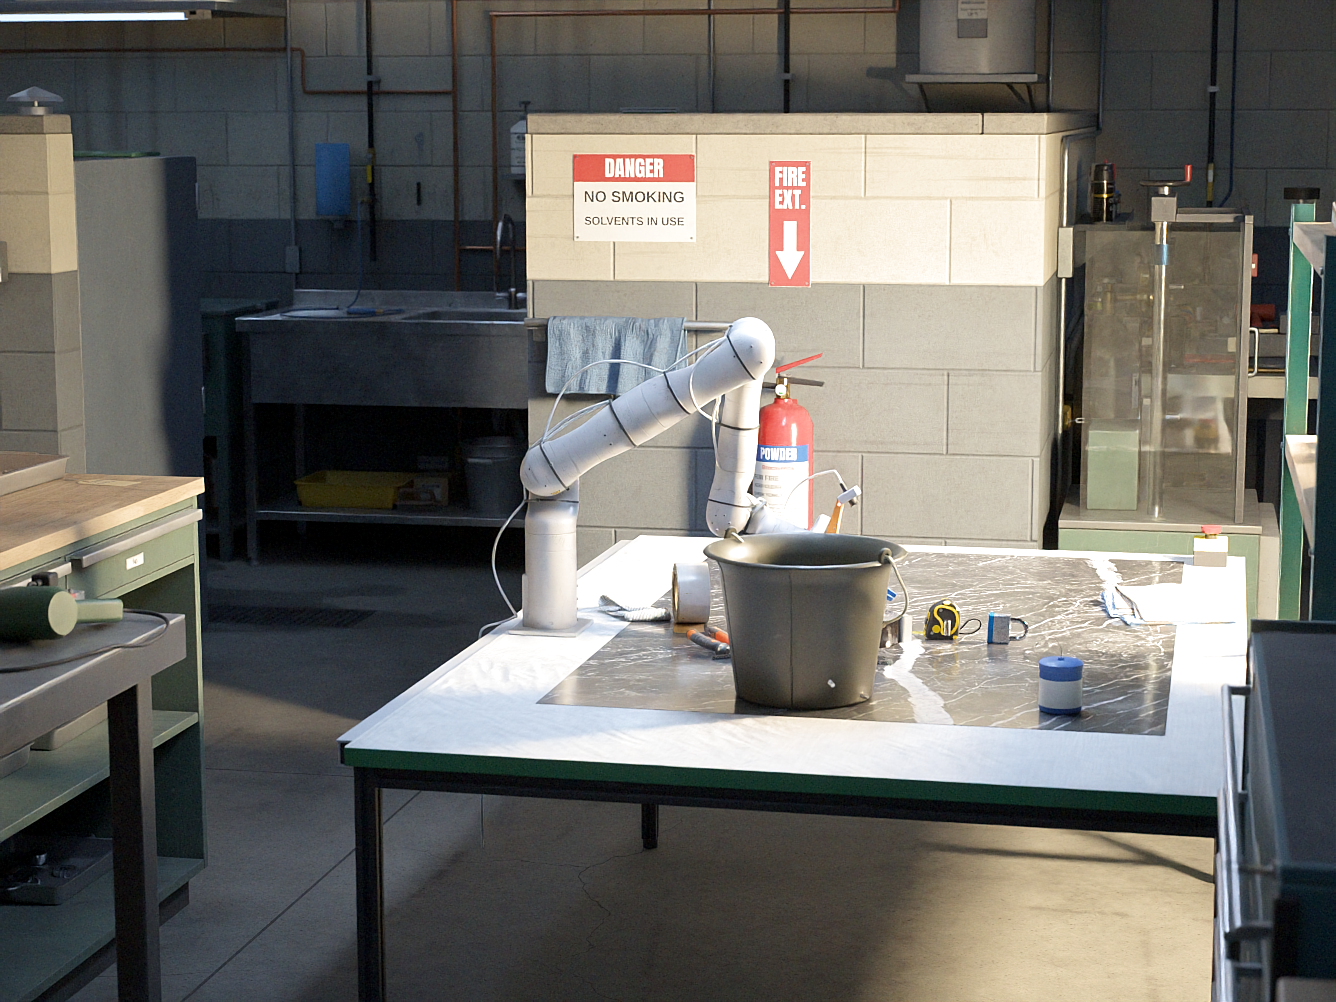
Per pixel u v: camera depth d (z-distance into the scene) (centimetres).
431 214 938.4
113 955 481.2
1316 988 199.2
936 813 350.0
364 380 884.0
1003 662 422.3
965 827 572.4
